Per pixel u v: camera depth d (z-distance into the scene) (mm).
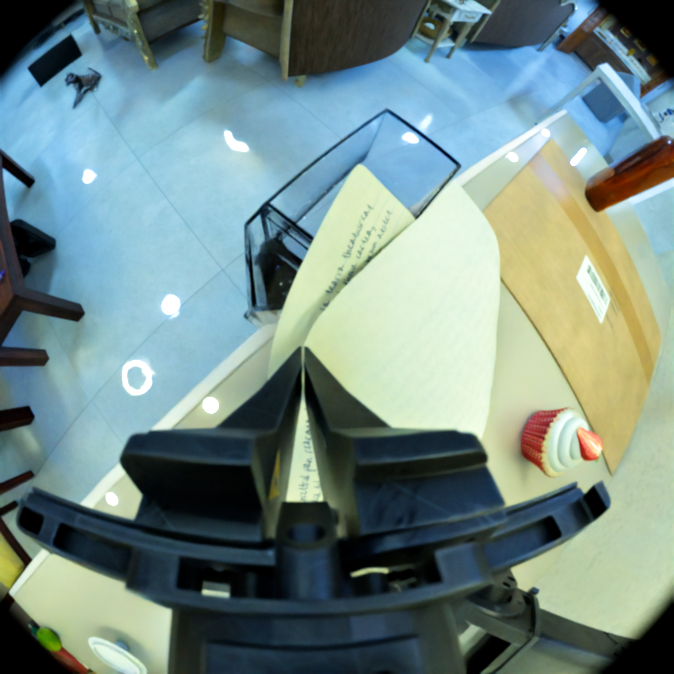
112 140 997
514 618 77
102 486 179
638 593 104
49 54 646
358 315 133
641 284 305
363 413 80
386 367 144
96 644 118
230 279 1066
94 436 924
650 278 321
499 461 237
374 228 139
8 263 517
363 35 809
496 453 237
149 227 1021
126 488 184
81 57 933
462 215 190
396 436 53
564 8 746
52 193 926
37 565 144
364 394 143
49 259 920
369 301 135
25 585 128
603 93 1450
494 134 1352
